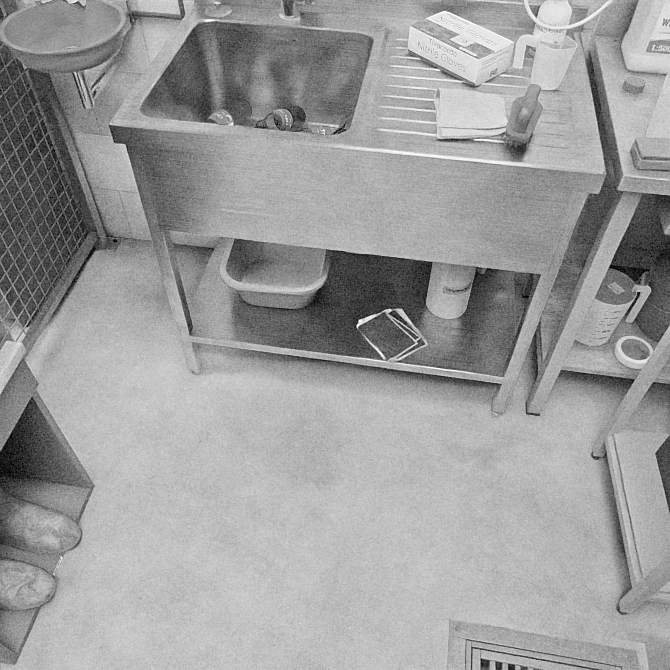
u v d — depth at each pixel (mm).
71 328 2134
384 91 1412
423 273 2027
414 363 1795
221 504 1732
